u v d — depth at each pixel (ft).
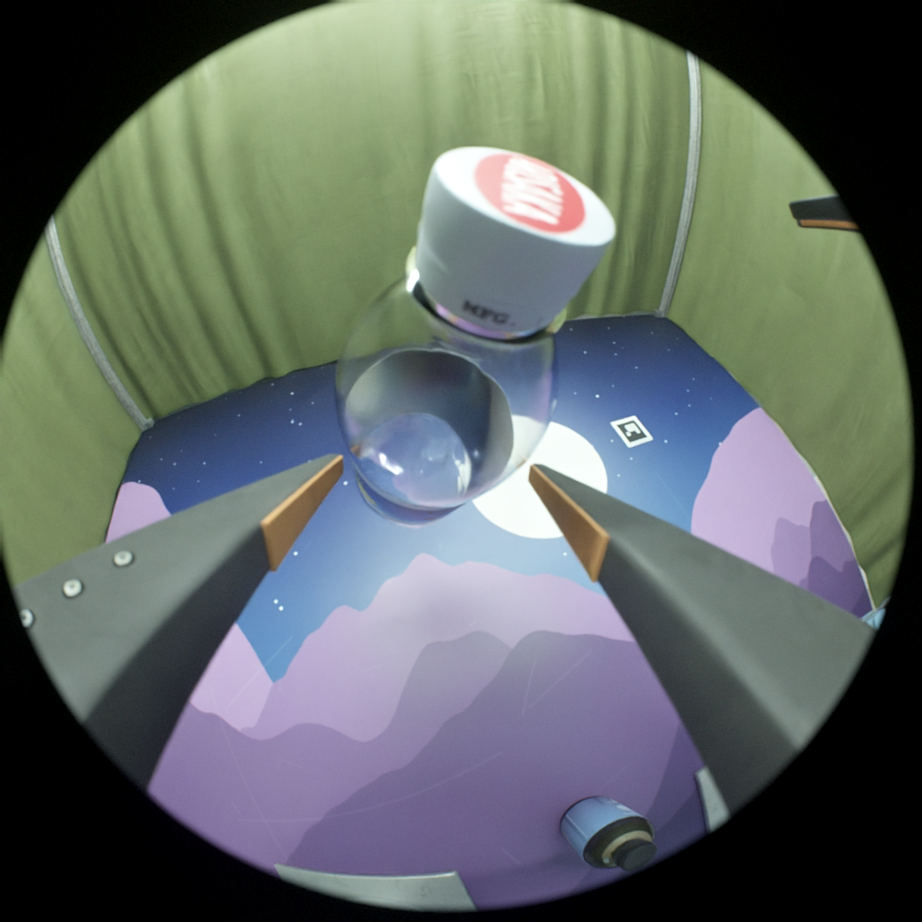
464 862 0.449
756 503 1.242
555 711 0.840
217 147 0.888
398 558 1.247
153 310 1.395
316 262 1.630
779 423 1.561
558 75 0.954
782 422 1.532
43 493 0.777
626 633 0.985
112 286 1.130
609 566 0.190
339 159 1.216
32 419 0.711
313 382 1.994
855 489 0.902
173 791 0.431
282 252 1.497
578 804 0.553
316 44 0.598
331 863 0.399
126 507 1.408
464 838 0.532
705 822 0.325
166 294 1.367
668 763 0.609
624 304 2.351
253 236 1.378
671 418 1.649
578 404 1.743
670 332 2.271
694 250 1.854
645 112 1.103
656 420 1.644
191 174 0.945
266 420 1.798
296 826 0.507
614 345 2.120
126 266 1.103
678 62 0.645
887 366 0.533
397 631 1.062
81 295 1.010
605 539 0.197
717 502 1.282
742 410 1.675
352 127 1.086
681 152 1.337
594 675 0.905
